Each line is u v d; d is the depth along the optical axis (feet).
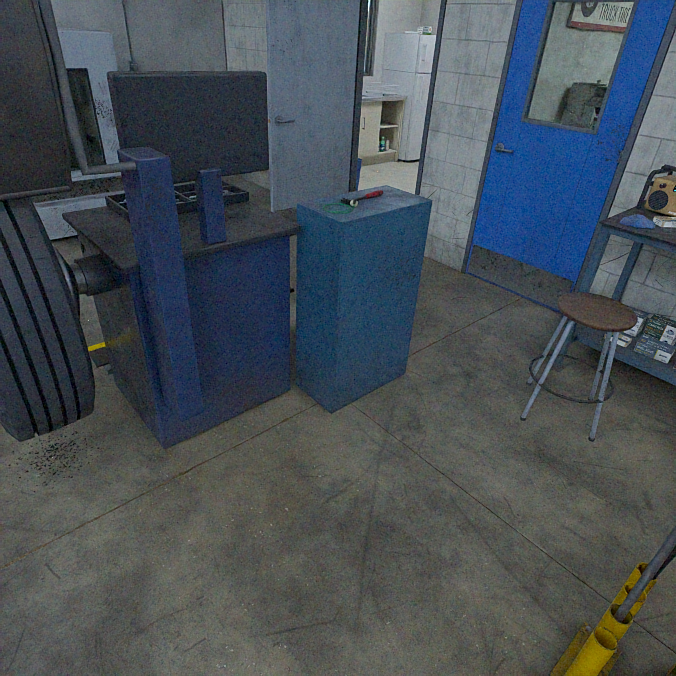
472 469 7.081
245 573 5.566
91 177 13.149
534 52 9.835
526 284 11.658
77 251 12.945
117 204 6.604
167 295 5.265
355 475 6.877
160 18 16.059
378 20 21.734
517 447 7.510
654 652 5.056
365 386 8.269
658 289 9.543
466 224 12.431
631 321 6.921
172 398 6.134
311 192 14.407
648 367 8.332
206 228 5.817
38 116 3.927
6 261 4.243
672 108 8.450
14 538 5.795
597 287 10.431
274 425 7.669
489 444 7.535
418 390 8.595
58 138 4.118
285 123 12.843
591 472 7.146
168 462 6.910
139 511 6.198
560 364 9.289
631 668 4.915
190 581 5.455
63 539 5.815
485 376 9.051
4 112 3.767
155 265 5.022
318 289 7.066
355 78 13.796
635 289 9.864
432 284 12.298
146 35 16.006
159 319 5.480
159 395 6.512
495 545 6.034
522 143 10.626
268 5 11.225
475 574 5.695
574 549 6.041
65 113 4.019
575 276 10.691
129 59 15.983
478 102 11.117
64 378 4.787
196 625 5.060
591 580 5.702
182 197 7.076
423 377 8.930
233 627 5.061
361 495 6.585
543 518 6.412
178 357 5.723
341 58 13.036
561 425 7.993
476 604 5.393
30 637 4.884
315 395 8.139
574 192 10.130
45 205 12.810
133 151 4.712
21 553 5.638
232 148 5.687
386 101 23.025
